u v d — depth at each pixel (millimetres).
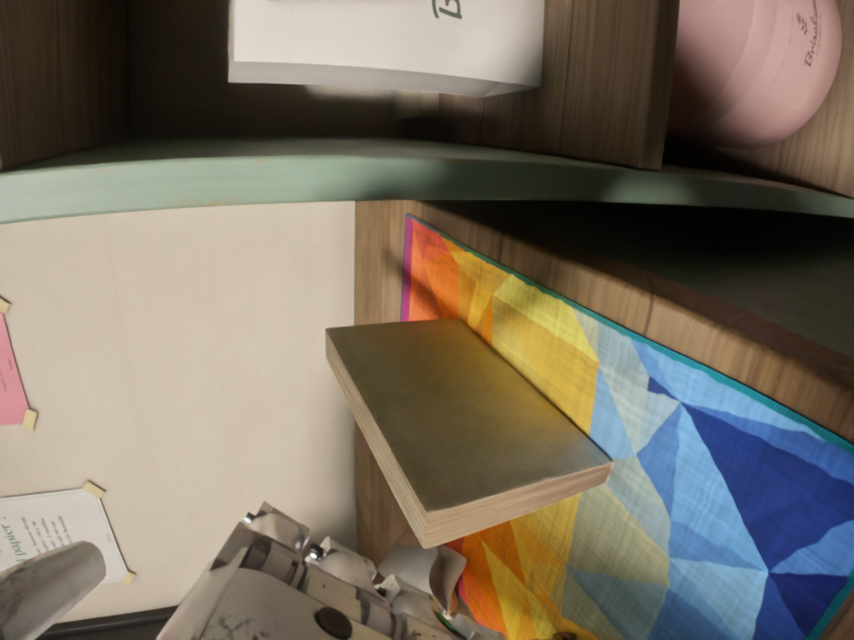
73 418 595
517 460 232
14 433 563
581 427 262
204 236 592
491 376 304
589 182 259
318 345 713
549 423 264
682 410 198
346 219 662
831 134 431
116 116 386
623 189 271
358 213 604
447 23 307
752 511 167
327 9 275
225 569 65
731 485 176
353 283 701
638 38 260
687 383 195
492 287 333
